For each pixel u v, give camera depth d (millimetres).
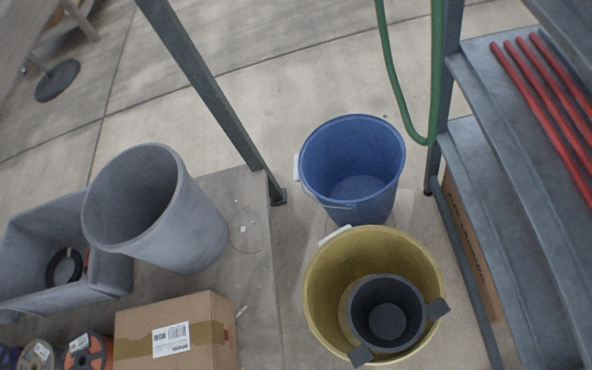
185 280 874
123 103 1647
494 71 531
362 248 823
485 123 493
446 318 865
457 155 726
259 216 904
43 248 1016
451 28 523
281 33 1566
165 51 1763
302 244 1059
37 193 1526
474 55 556
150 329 705
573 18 266
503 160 460
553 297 560
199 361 648
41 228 981
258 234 880
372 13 1475
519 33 555
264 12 1688
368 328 724
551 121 467
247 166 990
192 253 777
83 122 1676
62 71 1956
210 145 1349
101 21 2215
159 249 693
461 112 1128
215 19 1780
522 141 465
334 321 881
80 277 962
